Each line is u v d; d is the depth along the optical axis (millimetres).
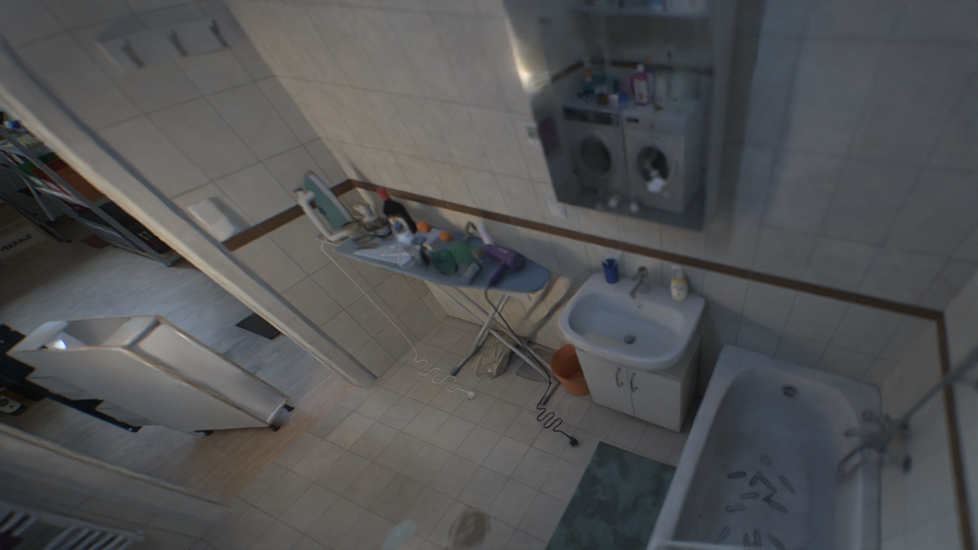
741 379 1734
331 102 1632
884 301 1315
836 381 1647
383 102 1521
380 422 2228
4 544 1249
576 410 2245
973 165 942
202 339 2702
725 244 1389
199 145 1497
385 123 1602
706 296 1629
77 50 1193
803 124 1012
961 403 1007
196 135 1483
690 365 1755
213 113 1508
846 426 1593
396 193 1934
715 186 1182
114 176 1331
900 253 1170
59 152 1263
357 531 1841
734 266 1449
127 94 1311
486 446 2108
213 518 1862
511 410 2257
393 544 1797
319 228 1819
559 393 2328
